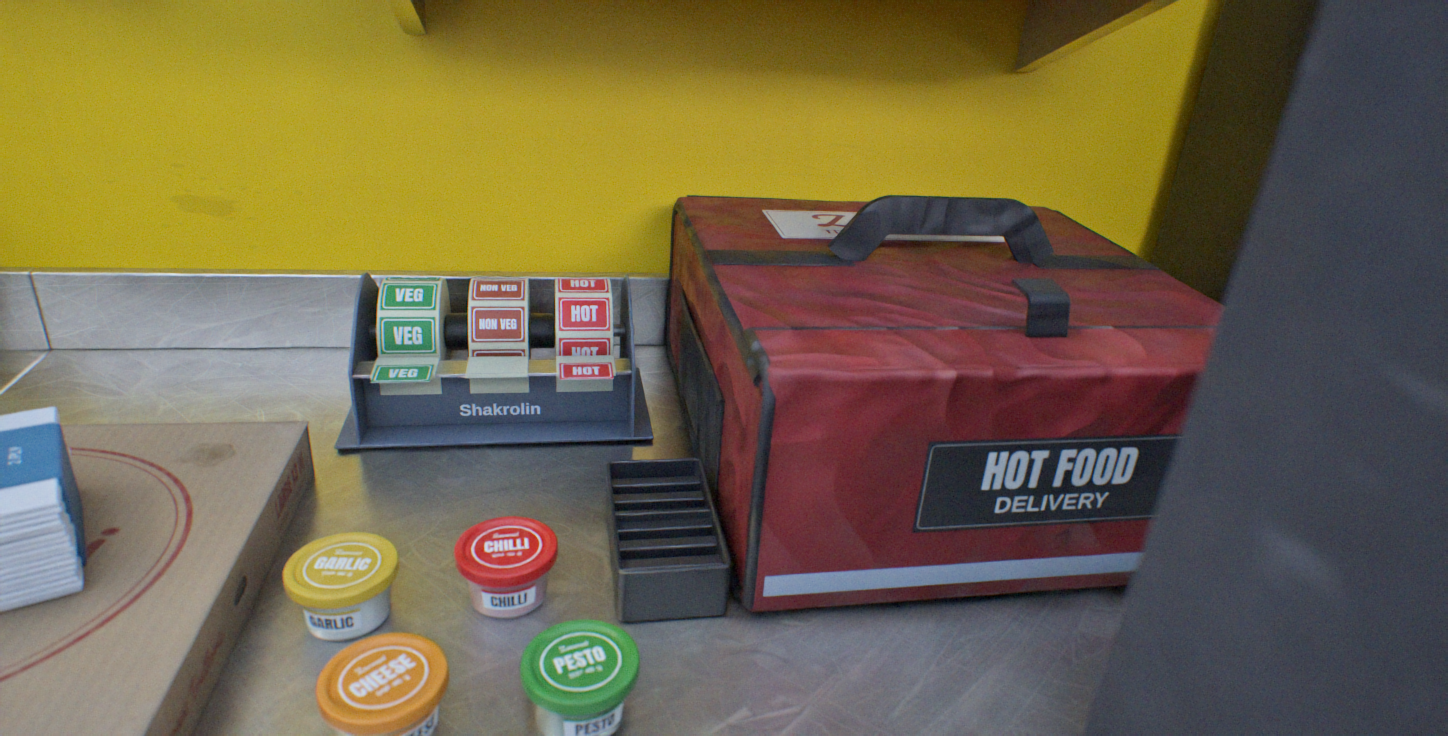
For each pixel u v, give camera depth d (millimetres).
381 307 757
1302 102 202
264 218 880
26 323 857
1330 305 195
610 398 814
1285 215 206
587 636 522
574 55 871
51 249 854
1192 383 591
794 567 591
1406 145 178
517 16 847
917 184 1000
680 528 635
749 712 531
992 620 623
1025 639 608
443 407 785
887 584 613
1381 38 183
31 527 478
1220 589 228
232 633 541
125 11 784
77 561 518
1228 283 943
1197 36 990
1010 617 628
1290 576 207
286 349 915
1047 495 607
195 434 667
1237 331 221
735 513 624
